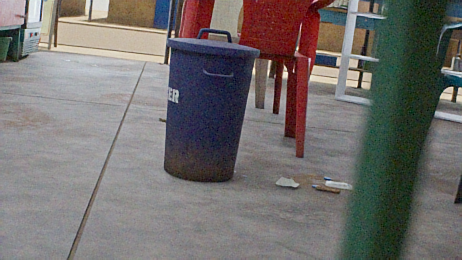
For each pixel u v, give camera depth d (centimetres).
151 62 611.7
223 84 192.8
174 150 200.6
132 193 177.9
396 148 12.7
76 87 374.0
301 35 287.8
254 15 246.9
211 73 191.1
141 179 193.7
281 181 208.4
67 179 182.4
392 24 12.7
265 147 269.5
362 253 13.3
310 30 287.5
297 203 190.5
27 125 248.6
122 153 223.9
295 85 294.9
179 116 197.2
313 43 287.0
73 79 409.2
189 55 191.6
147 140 251.5
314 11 284.7
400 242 13.4
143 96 372.8
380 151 12.9
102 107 315.2
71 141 231.5
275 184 209.7
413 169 13.0
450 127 426.5
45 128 247.7
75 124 263.7
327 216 181.0
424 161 13.1
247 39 251.6
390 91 12.7
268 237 156.7
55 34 643.8
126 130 265.7
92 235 141.4
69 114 284.5
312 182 218.5
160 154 230.5
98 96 349.8
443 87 289.7
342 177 232.7
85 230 143.9
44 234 137.5
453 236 176.2
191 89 193.3
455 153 320.8
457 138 377.4
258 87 386.0
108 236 142.3
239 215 171.4
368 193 13.2
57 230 141.1
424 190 228.8
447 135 384.3
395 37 12.6
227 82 193.2
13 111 273.7
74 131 249.6
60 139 232.2
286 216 176.0
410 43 12.3
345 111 431.9
